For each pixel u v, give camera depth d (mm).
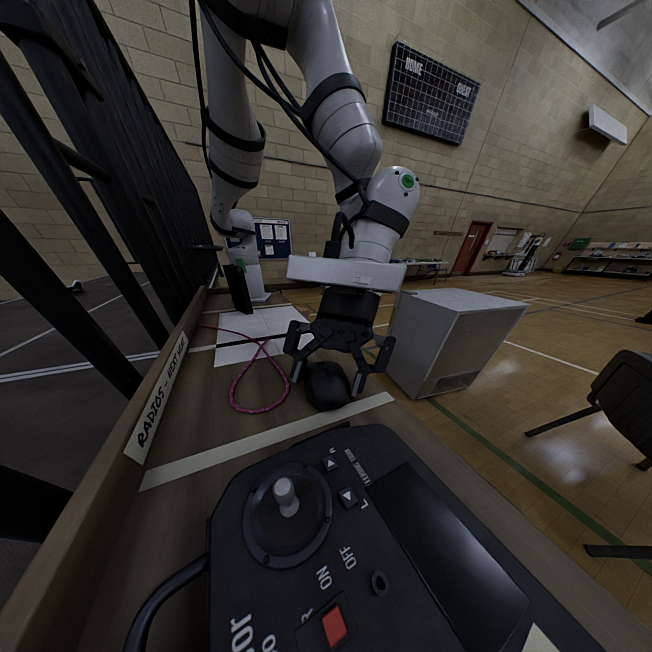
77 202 238
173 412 223
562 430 1080
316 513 113
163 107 2427
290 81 2709
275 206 3470
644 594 570
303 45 225
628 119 5589
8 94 185
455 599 86
